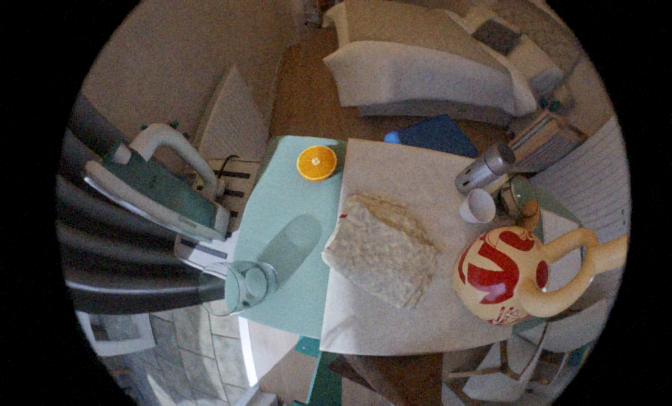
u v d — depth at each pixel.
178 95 0.455
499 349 0.681
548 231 0.279
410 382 0.174
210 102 0.627
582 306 0.414
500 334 0.230
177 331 0.926
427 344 0.238
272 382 0.863
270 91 1.517
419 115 1.475
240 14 0.716
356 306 0.263
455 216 0.307
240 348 0.938
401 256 0.255
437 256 0.266
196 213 0.245
